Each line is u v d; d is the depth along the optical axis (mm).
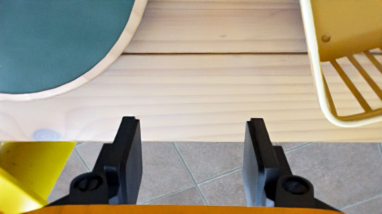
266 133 151
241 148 1242
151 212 93
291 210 94
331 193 1317
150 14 277
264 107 309
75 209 94
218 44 287
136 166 158
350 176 1285
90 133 322
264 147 142
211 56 291
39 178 574
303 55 290
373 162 1260
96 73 270
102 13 250
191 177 1297
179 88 303
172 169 1281
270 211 93
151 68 296
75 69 268
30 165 573
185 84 301
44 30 256
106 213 92
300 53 290
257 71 296
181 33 283
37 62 266
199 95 305
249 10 275
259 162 135
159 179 1300
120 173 133
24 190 463
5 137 324
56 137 324
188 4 274
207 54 291
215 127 318
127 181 137
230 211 93
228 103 308
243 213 93
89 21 253
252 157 146
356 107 308
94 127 319
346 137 320
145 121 316
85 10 250
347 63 292
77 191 122
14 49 262
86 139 324
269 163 133
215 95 305
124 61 293
